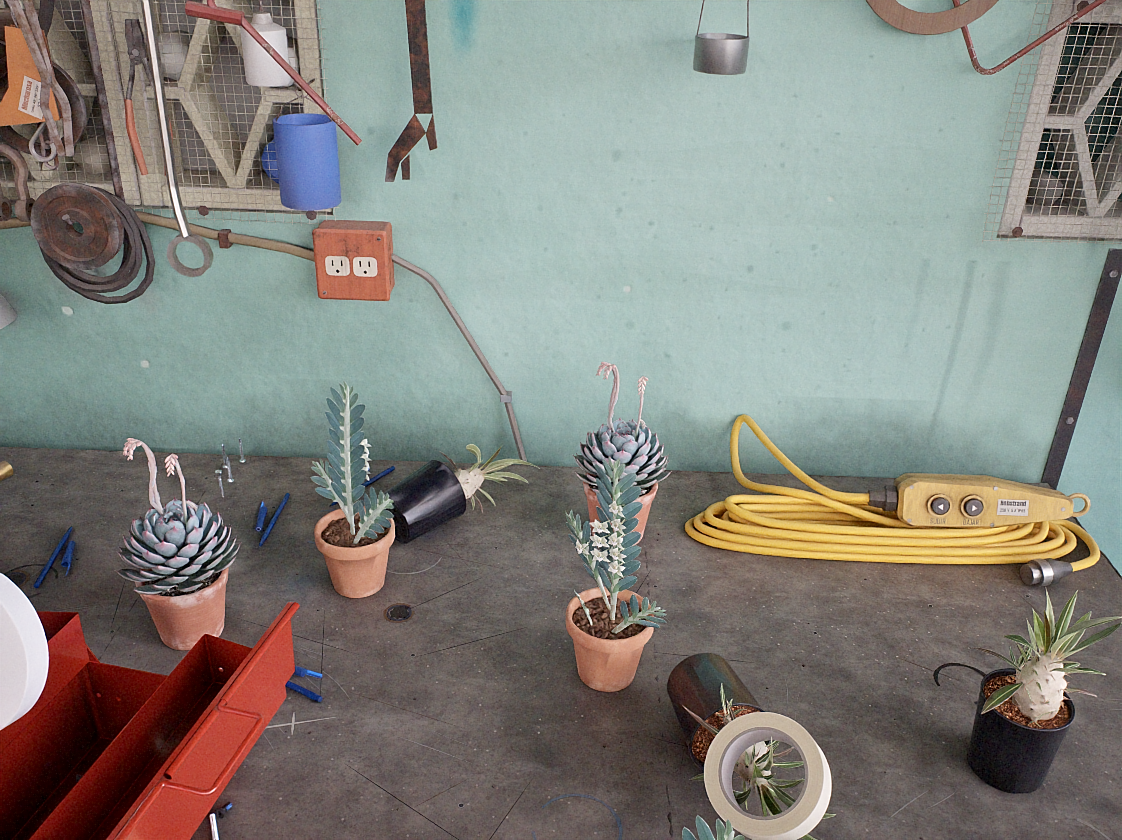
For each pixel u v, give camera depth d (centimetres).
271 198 144.2
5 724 82.9
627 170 140.8
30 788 96.5
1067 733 111.3
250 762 104.3
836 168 140.1
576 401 157.8
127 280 141.3
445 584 131.8
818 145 138.7
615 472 104.9
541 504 149.6
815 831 98.6
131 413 160.3
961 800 102.6
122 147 141.3
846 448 160.8
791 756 107.2
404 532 137.5
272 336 153.6
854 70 134.0
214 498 148.5
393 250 146.9
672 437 160.4
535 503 149.8
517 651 120.6
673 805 100.9
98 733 106.0
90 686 103.3
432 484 138.3
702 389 156.4
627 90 135.8
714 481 156.9
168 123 125.7
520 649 121.0
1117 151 144.4
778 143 138.6
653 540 142.1
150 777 88.1
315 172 131.2
